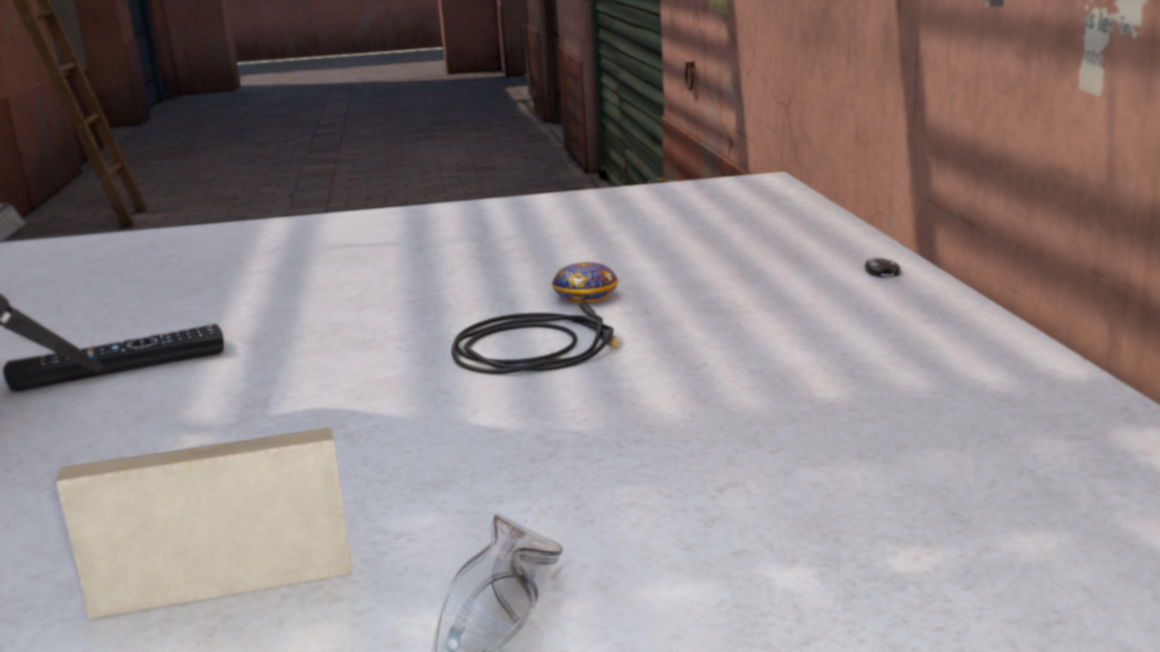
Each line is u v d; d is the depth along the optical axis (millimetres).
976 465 919
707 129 3791
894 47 2296
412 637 743
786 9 2903
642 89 5190
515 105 9062
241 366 1233
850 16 2501
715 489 907
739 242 1571
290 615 776
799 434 992
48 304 1492
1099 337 1704
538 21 7970
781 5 2938
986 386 1064
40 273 1637
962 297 1302
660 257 1526
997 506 856
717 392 1088
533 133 7810
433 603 779
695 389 1098
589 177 6387
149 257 1685
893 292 1333
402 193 6289
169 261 1657
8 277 1627
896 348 1167
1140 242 1584
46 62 5596
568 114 6906
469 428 1045
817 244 1539
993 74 1925
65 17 8892
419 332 1301
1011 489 879
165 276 1584
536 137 7661
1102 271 1678
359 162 7210
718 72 3586
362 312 1382
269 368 1222
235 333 1337
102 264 1664
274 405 1125
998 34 1896
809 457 949
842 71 2579
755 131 3270
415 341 1274
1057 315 1810
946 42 2078
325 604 786
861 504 871
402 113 9014
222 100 10369
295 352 1264
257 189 6619
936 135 2155
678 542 834
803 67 2826
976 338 1180
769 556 809
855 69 2504
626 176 5852
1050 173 1786
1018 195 1887
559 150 7181
